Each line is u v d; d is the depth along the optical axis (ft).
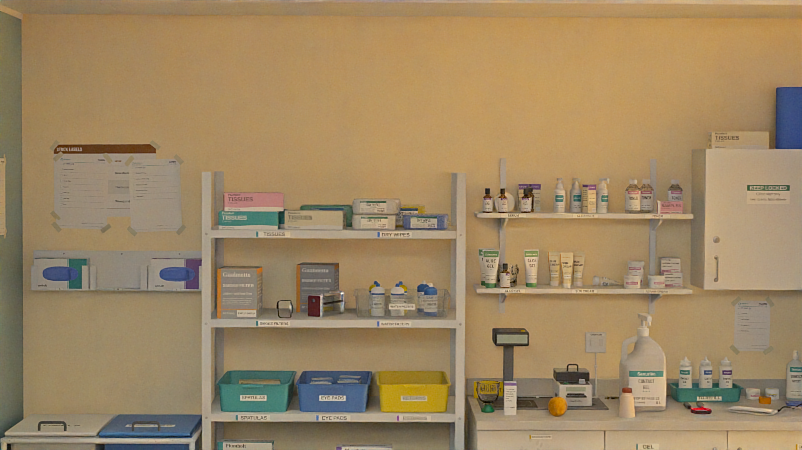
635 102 19.600
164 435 18.161
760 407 18.773
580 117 19.598
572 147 19.612
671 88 19.600
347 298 19.649
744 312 19.724
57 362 19.629
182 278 19.345
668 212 18.968
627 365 18.373
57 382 19.640
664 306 19.712
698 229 19.197
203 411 18.084
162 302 19.617
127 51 19.481
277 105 19.536
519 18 19.536
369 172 19.588
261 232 18.016
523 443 17.791
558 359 19.720
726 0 17.927
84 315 19.610
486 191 19.018
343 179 19.587
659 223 19.143
